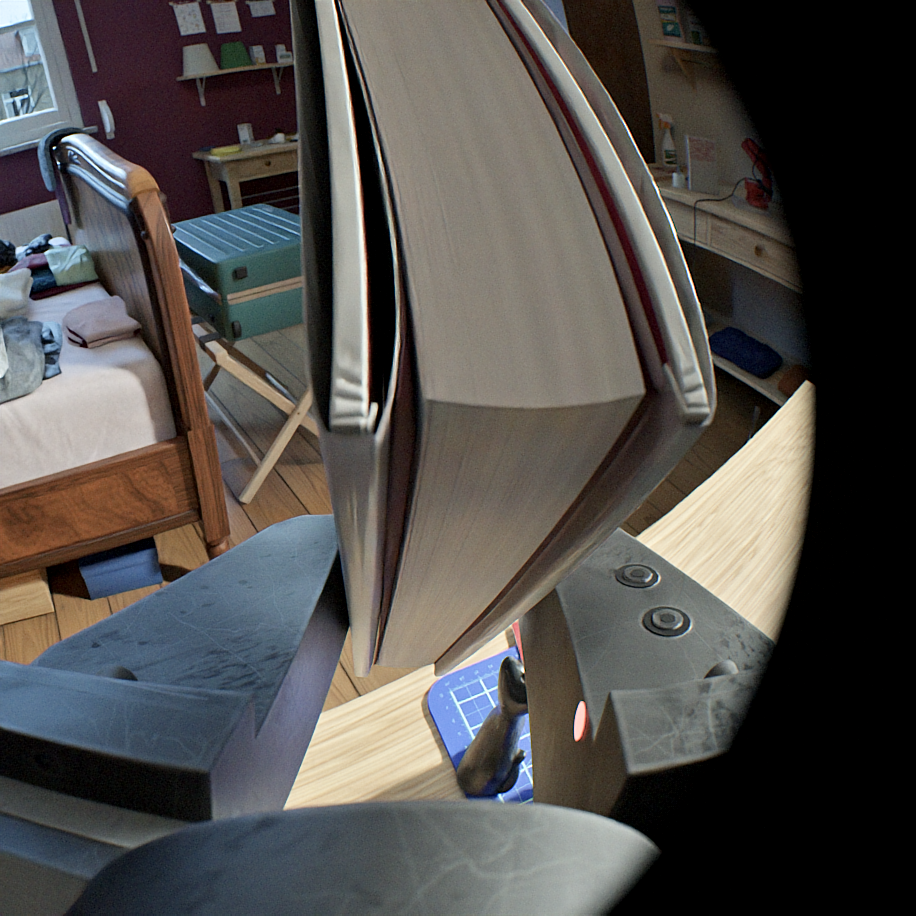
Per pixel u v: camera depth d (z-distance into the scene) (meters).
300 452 2.052
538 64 0.053
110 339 1.517
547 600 0.080
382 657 0.175
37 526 1.448
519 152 0.050
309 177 0.063
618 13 1.520
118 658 0.084
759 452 0.425
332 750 0.382
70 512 1.447
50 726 0.059
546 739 0.064
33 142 3.245
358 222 0.050
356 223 0.050
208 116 3.439
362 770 0.360
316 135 0.078
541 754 0.064
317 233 0.066
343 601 0.116
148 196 1.233
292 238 1.632
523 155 0.050
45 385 1.402
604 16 1.525
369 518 0.057
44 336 1.618
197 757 0.052
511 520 0.061
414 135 0.056
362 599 0.088
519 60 0.056
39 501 1.423
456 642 0.143
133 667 0.081
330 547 0.109
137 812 0.054
